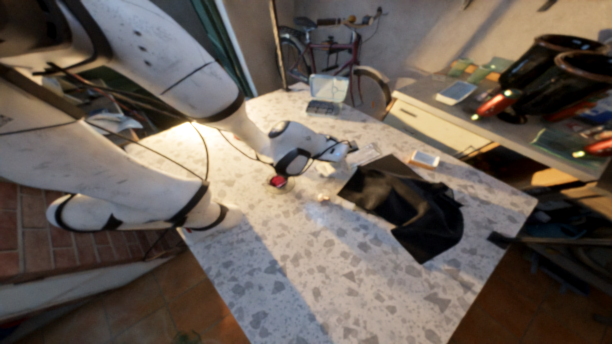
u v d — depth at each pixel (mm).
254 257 544
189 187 293
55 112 185
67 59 168
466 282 510
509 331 967
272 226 600
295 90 1099
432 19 940
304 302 479
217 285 500
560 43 660
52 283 635
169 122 1907
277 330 446
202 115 233
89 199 261
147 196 255
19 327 918
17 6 110
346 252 554
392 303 480
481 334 958
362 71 1145
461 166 758
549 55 602
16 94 162
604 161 592
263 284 503
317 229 595
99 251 723
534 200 666
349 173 467
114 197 233
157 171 283
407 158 782
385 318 461
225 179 710
